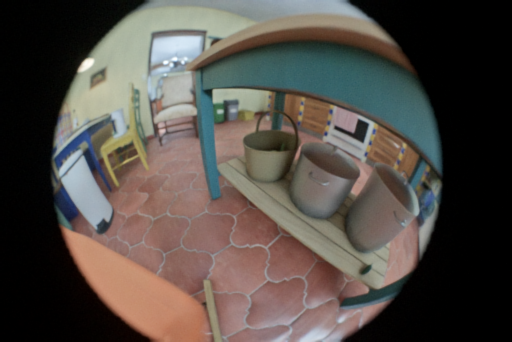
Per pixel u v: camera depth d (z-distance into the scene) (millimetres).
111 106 960
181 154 1361
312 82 159
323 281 369
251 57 219
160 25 609
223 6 809
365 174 1193
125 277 81
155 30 637
